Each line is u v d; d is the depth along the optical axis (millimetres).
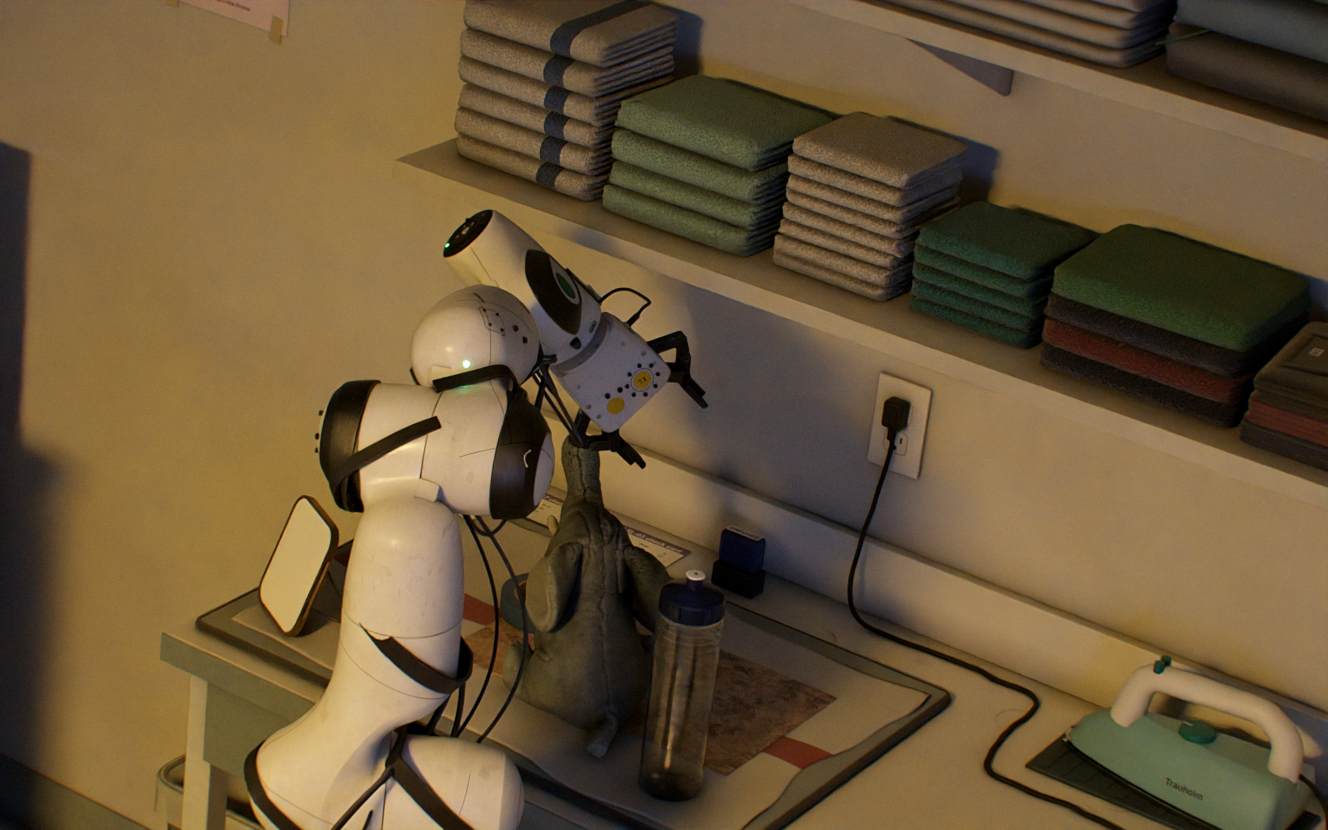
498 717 3068
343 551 3799
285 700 3509
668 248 3524
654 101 3571
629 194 3588
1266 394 3164
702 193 3533
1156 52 3215
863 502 3816
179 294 4369
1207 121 3090
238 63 4192
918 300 3423
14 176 4490
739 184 3489
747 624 3740
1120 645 3641
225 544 4451
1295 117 3080
